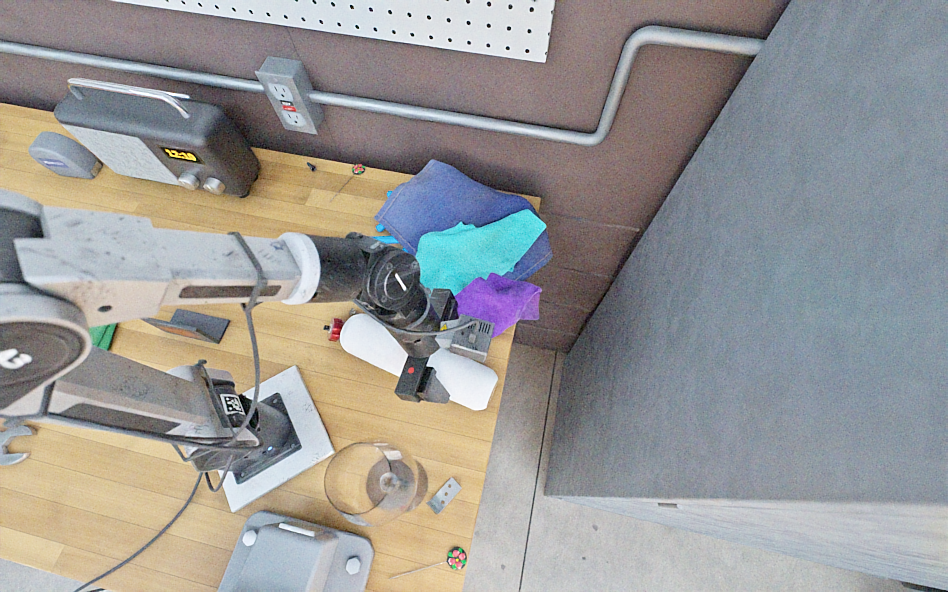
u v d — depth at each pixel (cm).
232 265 28.9
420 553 53.3
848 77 31.0
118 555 53.5
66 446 58.9
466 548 53.5
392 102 68.8
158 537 54.0
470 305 65.3
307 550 47.3
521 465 141.4
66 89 84.3
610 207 79.8
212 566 52.9
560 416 136.1
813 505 26.6
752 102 45.6
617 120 62.4
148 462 58.0
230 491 55.5
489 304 64.9
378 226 72.1
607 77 56.8
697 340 47.3
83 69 78.0
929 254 22.0
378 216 71.8
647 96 58.0
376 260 38.7
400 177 77.9
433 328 47.9
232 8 58.1
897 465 21.4
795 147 35.9
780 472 29.7
